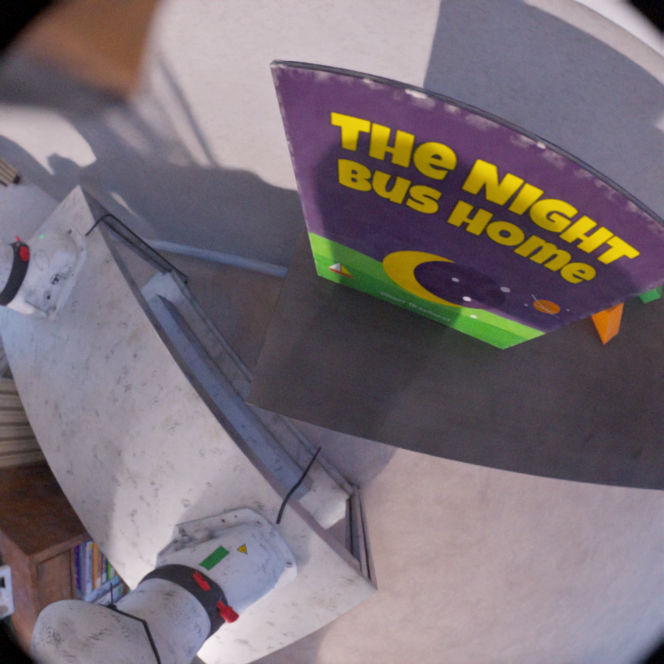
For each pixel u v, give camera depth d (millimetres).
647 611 840
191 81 370
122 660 114
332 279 398
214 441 471
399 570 1012
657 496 991
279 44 295
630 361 374
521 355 381
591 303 197
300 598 421
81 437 472
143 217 971
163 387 487
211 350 1019
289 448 962
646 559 925
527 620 928
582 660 824
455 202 175
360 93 124
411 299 357
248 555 379
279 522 436
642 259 129
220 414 514
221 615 300
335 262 342
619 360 375
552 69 221
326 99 134
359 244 281
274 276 1215
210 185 692
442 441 366
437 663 908
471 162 139
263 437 883
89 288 523
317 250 331
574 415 365
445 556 1016
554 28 172
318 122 152
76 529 490
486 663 890
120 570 425
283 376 384
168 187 734
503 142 118
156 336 502
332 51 297
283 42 291
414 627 957
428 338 388
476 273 243
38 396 487
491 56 242
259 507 452
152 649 160
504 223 172
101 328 507
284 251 998
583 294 193
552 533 1007
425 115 123
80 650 98
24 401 485
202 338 1027
